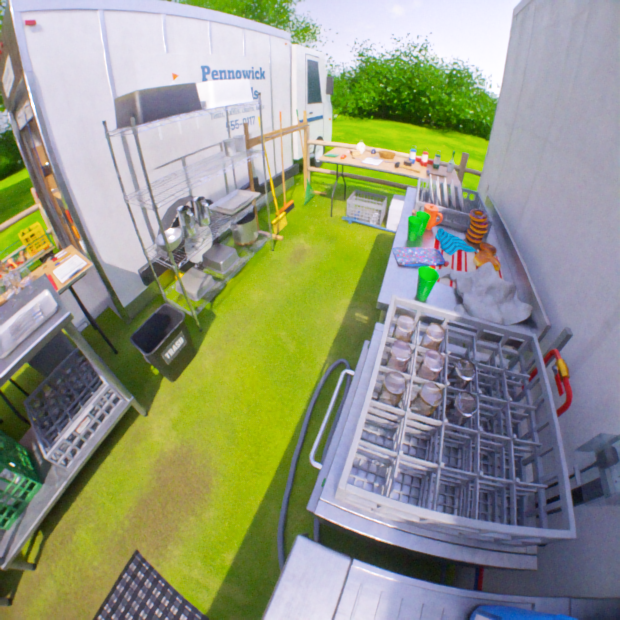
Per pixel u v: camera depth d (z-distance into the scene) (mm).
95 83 1072
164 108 1118
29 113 986
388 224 3140
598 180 565
